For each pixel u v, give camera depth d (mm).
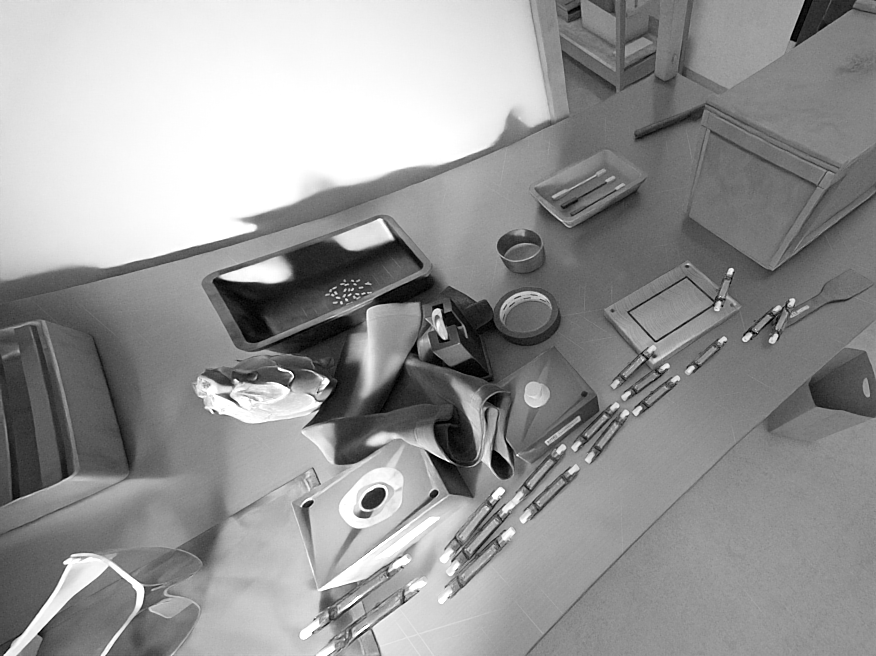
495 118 650
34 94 420
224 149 494
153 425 401
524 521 329
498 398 338
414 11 511
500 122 659
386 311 407
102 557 303
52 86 421
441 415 349
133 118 451
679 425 381
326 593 317
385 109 552
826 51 452
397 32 513
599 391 405
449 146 632
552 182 579
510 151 653
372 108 543
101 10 408
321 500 303
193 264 514
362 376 405
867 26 469
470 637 297
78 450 361
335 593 317
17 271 490
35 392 391
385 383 389
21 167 444
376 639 301
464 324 374
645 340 420
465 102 606
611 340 441
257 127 496
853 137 370
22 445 393
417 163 620
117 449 383
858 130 375
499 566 320
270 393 330
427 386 383
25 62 409
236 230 551
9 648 319
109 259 514
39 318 469
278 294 485
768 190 424
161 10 421
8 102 418
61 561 345
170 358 441
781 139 373
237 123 486
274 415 344
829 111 395
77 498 364
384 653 296
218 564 334
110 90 435
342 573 277
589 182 601
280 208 559
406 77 544
